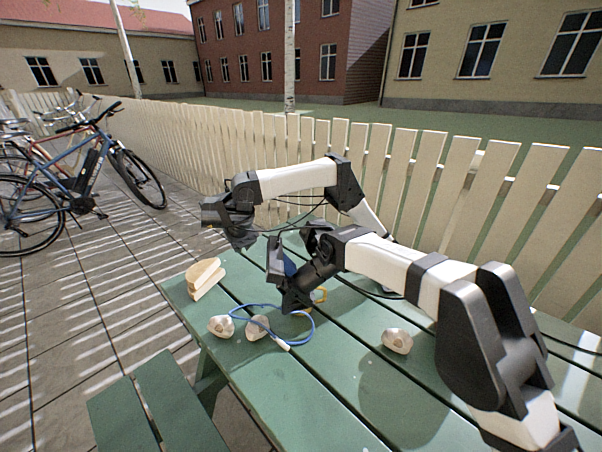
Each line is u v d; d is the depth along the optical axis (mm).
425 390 534
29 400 1177
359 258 377
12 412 1134
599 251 847
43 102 6617
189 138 2817
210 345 617
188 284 743
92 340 1443
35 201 3176
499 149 928
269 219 2274
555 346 595
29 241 2369
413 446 440
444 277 261
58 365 1319
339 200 583
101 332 1488
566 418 471
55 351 1388
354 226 447
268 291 769
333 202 647
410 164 1200
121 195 3287
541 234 938
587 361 563
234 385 546
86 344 1422
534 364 241
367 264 366
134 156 2752
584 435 449
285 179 546
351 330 645
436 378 538
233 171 2386
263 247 971
